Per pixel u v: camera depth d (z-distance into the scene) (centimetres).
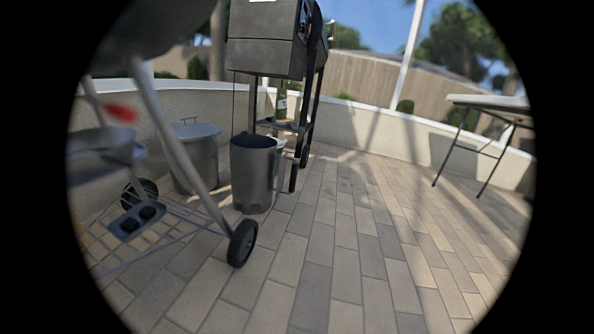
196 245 49.1
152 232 48.8
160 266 39.6
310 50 85.0
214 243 51.4
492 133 270.3
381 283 46.7
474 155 154.5
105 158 17.0
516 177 147.2
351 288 44.6
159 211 36.9
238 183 60.7
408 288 45.3
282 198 80.9
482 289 43.1
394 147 175.1
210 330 29.6
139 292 31.6
